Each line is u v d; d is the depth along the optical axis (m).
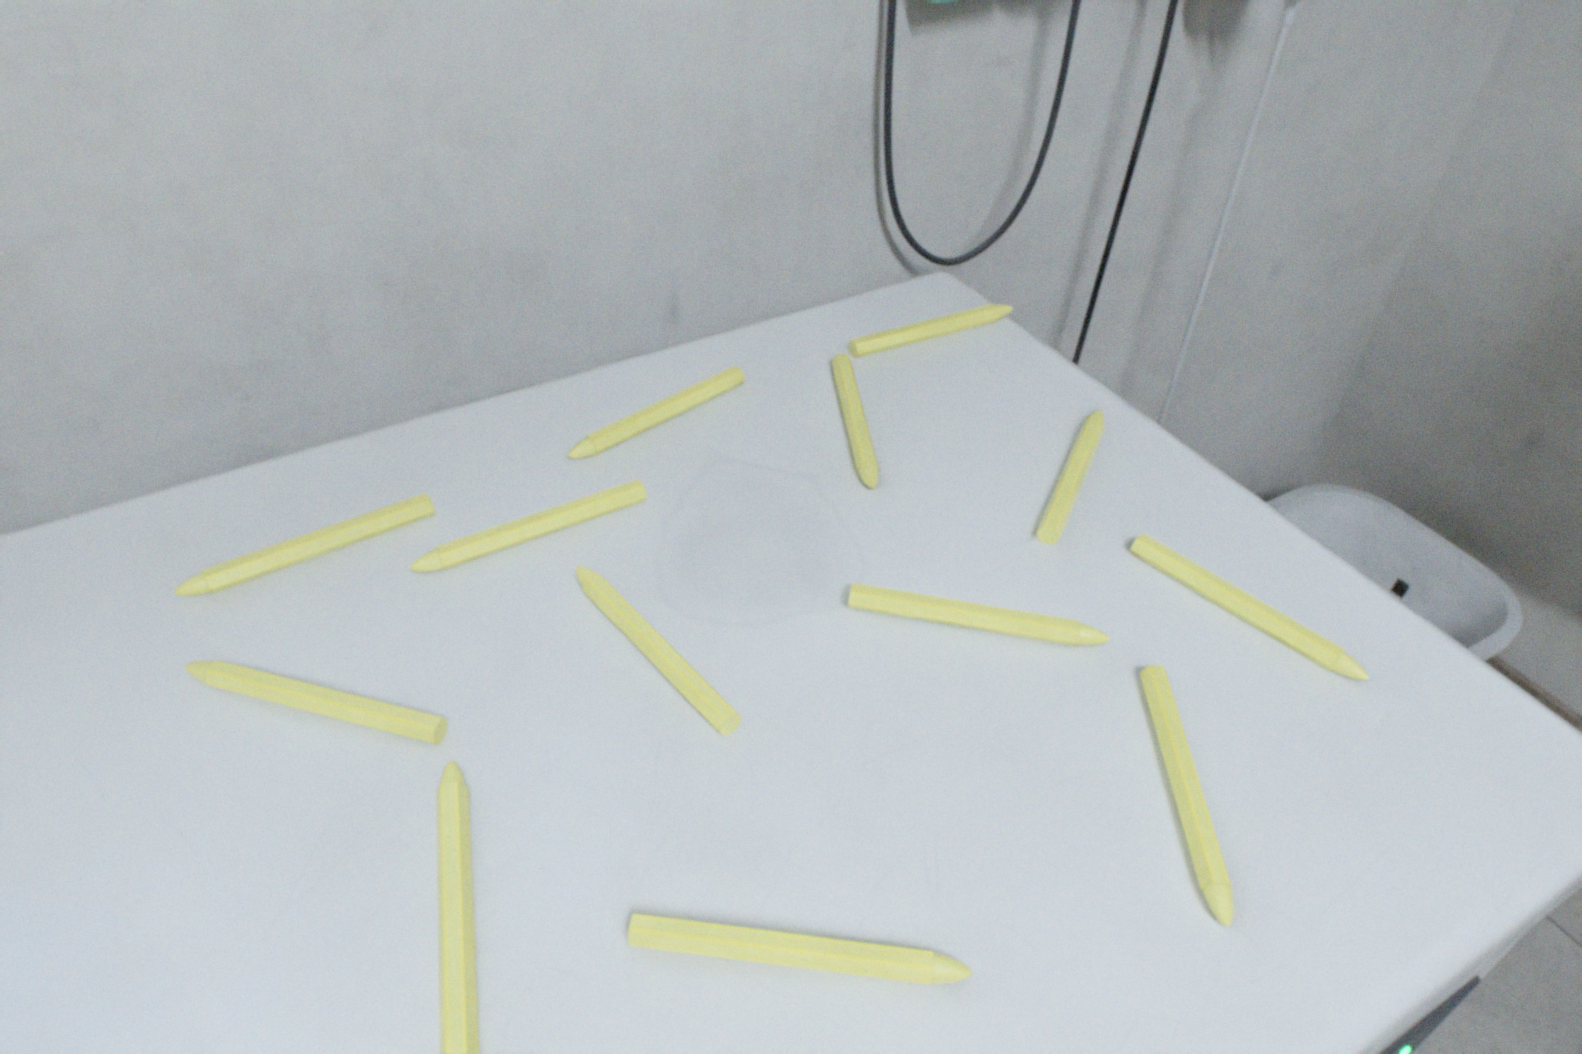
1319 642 0.513
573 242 0.813
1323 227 1.336
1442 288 1.457
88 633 0.503
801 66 0.826
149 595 0.523
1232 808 0.456
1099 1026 0.386
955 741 0.476
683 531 0.571
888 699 0.492
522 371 0.857
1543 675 1.510
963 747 0.474
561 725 0.475
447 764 0.448
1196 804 0.443
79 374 0.687
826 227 0.931
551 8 0.706
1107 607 0.541
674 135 0.805
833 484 0.604
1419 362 1.519
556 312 0.841
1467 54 1.279
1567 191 1.292
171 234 0.667
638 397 0.658
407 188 0.725
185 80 0.623
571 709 0.481
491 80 0.713
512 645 0.508
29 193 0.616
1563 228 1.308
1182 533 0.584
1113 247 1.148
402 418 0.825
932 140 0.935
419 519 0.567
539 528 0.556
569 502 0.566
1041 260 1.100
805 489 0.600
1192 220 1.191
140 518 0.562
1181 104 1.072
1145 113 0.960
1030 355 0.710
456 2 0.674
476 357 0.828
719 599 0.535
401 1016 0.379
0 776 0.445
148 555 0.543
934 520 0.585
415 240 0.749
